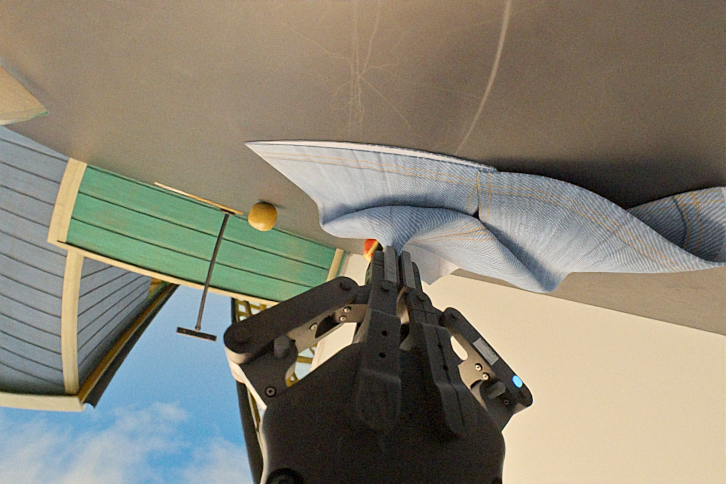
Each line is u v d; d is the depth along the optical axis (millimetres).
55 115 109
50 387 586
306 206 301
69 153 352
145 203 760
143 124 127
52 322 629
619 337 245
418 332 85
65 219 556
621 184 52
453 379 67
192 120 113
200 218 900
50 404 519
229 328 64
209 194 467
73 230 586
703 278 56
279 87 74
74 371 702
